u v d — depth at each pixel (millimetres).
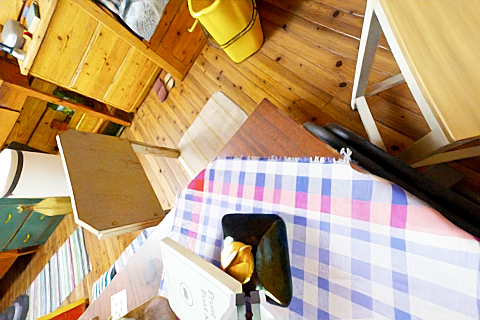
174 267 293
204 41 1559
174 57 1501
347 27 1002
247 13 1046
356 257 227
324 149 264
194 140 830
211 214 349
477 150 616
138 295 414
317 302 241
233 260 233
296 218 268
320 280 242
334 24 1039
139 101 1930
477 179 699
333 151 258
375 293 215
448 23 324
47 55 1368
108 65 1575
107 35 1458
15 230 2146
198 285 250
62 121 1863
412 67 339
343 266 232
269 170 301
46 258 2399
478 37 305
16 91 1396
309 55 1081
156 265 402
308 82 1057
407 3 357
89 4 1091
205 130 807
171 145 1609
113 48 1523
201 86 1527
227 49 1221
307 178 269
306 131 281
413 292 202
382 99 868
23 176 1312
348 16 1009
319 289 242
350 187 240
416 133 792
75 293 1940
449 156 640
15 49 1323
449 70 313
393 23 362
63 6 1272
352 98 840
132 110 1952
